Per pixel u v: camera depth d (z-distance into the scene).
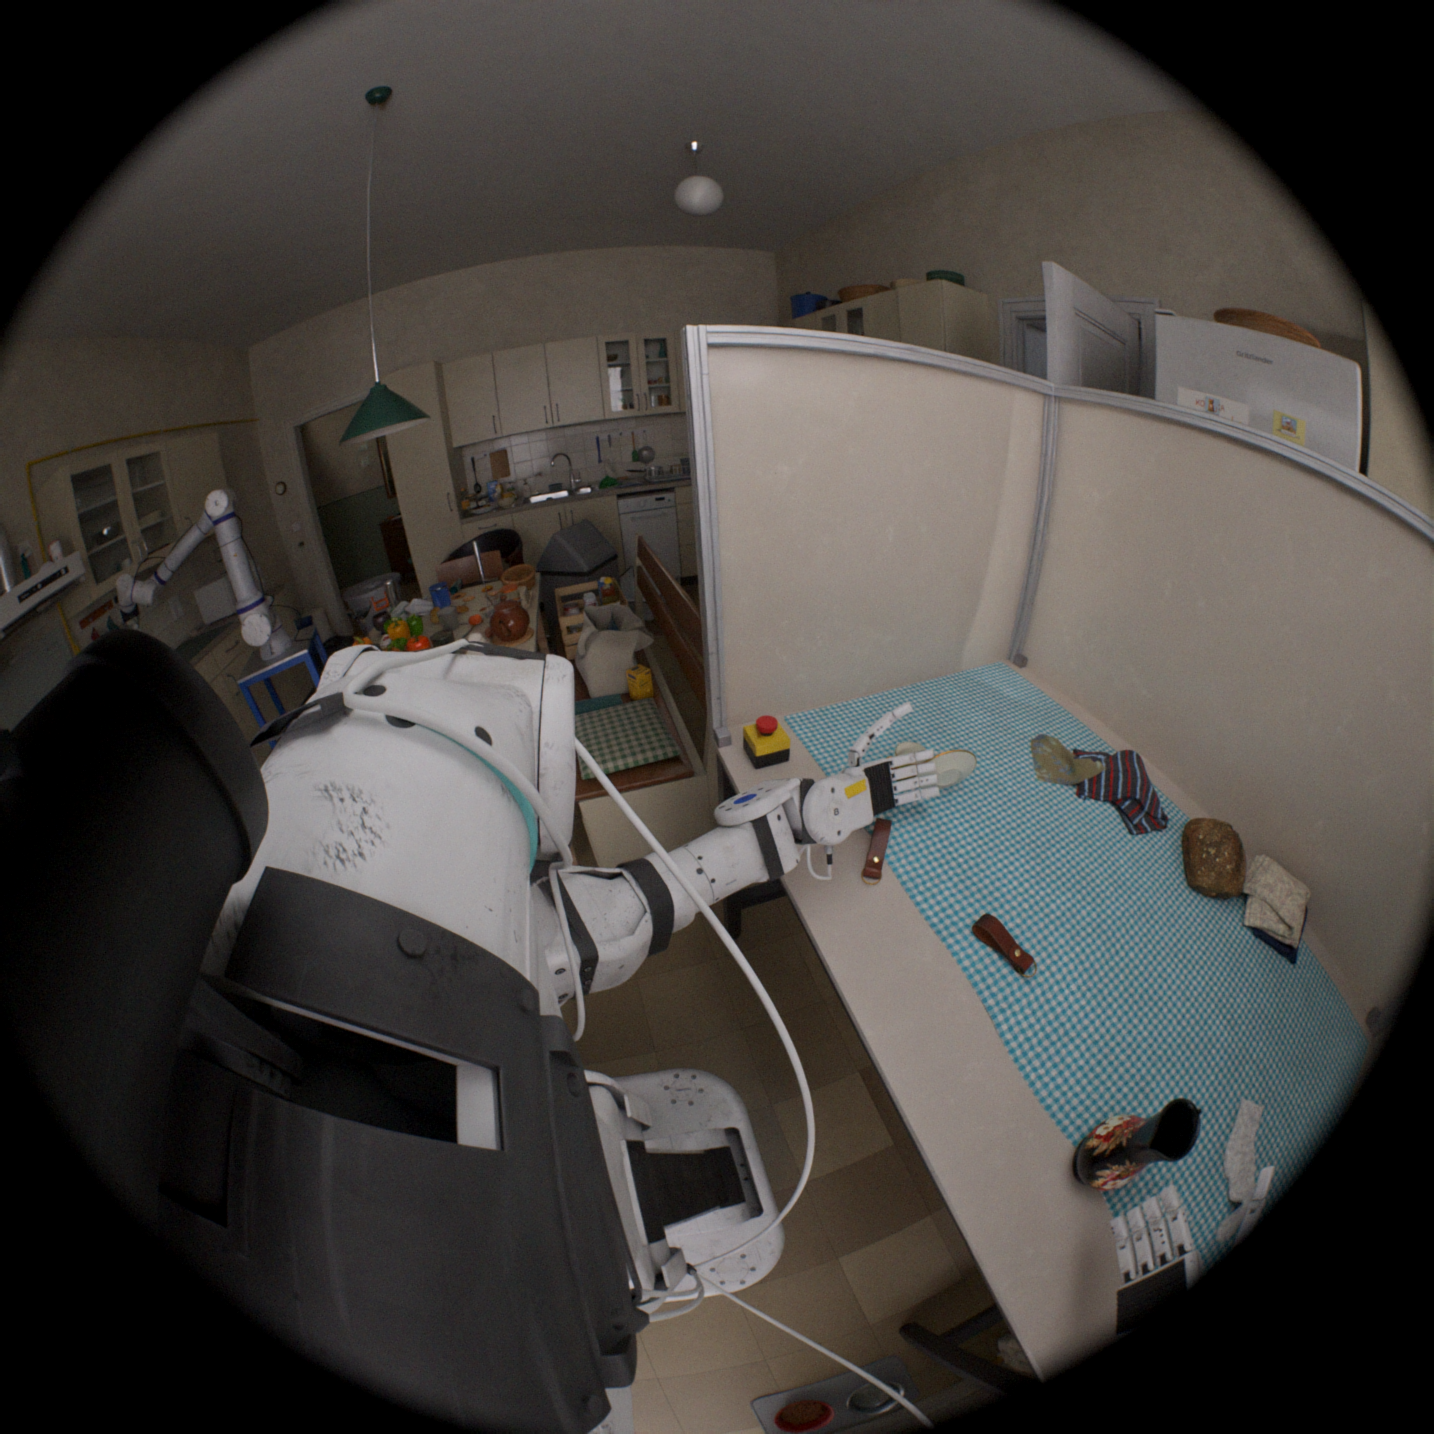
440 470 2.945
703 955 1.339
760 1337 0.315
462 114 0.737
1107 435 0.666
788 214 2.215
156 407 1.288
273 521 3.005
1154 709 0.713
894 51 0.428
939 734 0.905
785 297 3.198
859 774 0.647
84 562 0.829
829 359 0.660
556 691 0.223
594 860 1.689
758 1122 0.873
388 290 2.423
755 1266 0.374
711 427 0.657
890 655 1.017
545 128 1.008
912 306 1.657
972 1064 0.380
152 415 1.273
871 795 0.647
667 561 3.812
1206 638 0.557
